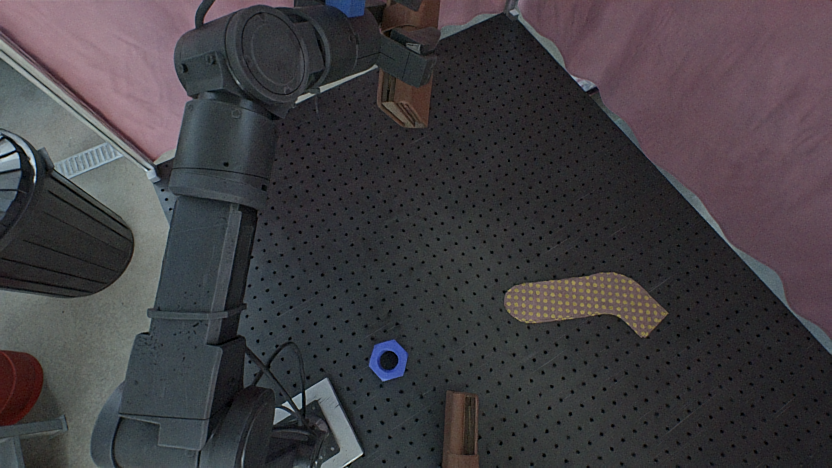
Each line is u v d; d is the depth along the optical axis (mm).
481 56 924
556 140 841
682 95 712
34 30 524
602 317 703
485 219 770
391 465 613
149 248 1665
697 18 631
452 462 527
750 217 707
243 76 227
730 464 621
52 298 1581
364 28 317
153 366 225
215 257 232
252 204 243
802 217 627
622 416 654
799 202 623
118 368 1488
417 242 750
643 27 730
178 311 229
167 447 230
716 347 687
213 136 225
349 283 718
